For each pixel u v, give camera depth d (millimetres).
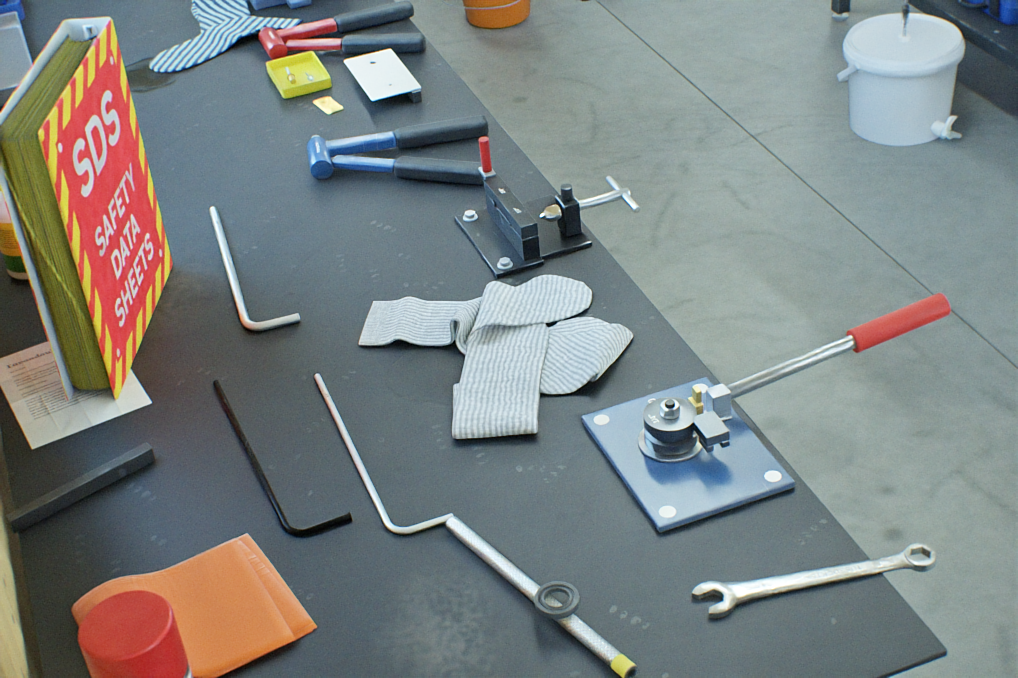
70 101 1483
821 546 1318
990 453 2763
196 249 1817
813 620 1251
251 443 1508
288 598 1323
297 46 2219
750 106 3913
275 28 2269
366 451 1481
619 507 1383
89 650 1015
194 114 2108
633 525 1362
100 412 1571
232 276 1743
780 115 3859
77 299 1523
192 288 1748
